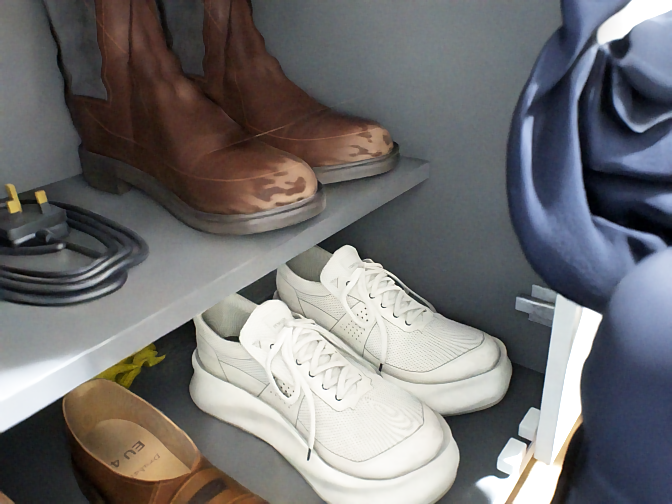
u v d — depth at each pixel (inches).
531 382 23.63
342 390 19.16
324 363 19.77
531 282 22.75
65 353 12.84
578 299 12.14
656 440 5.98
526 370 24.32
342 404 19.10
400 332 22.54
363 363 23.19
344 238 28.14
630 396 6.45
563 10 11.81
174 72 19.85
